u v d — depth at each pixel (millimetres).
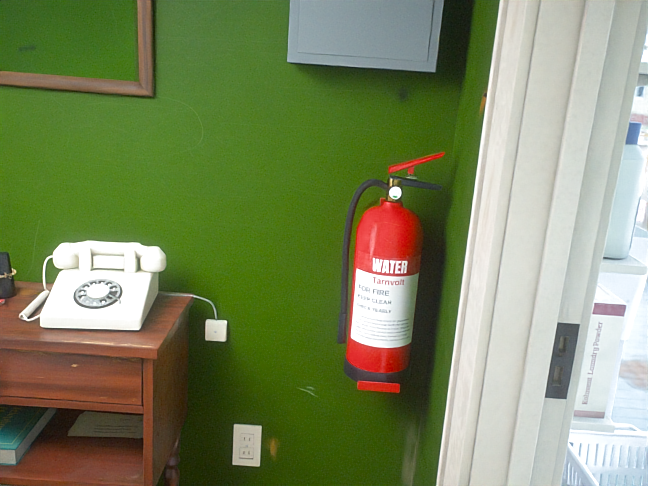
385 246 1327
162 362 1300
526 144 922
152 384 1240
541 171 932
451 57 1388
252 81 1412
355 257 1391
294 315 1553
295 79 1408
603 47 875
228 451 1655
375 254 1339
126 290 1325
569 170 919
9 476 1305
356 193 1365
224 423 1634
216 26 1384
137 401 1251
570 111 898
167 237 1510
